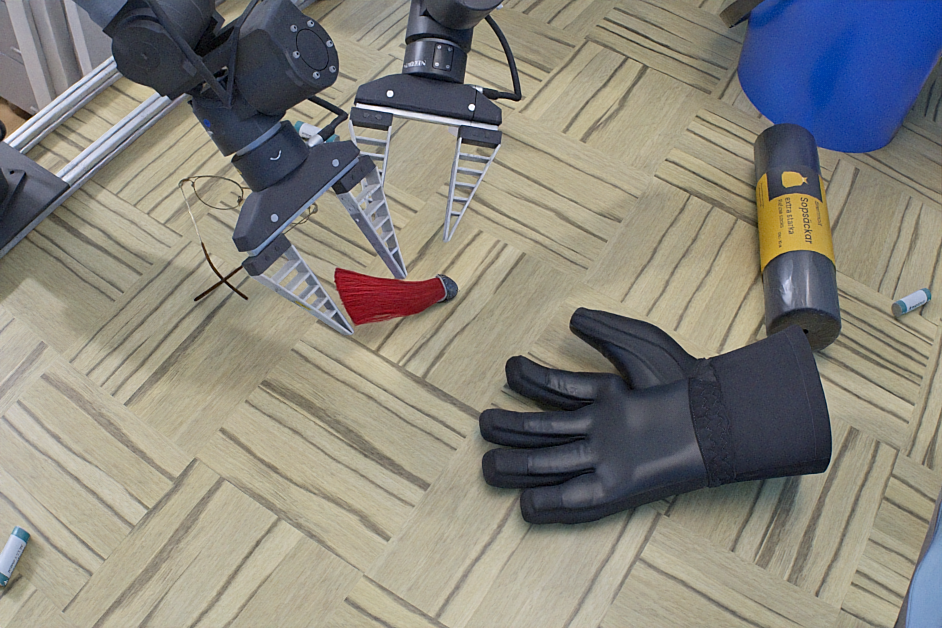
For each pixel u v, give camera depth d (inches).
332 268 31.65
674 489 25.78
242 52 23.26
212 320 29.98
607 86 38.75
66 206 32.72
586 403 27.93
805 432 24.78
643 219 34.03
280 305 30.55
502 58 39.45
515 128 36.64
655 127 37.32
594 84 38.77
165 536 25.16
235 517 25.76
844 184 36.19
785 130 33.86
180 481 26.30
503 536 26.02
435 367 29.45
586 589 25.12
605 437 26.76
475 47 39.82
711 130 37.51
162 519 25.49
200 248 31.84
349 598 24.53
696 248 33.32
